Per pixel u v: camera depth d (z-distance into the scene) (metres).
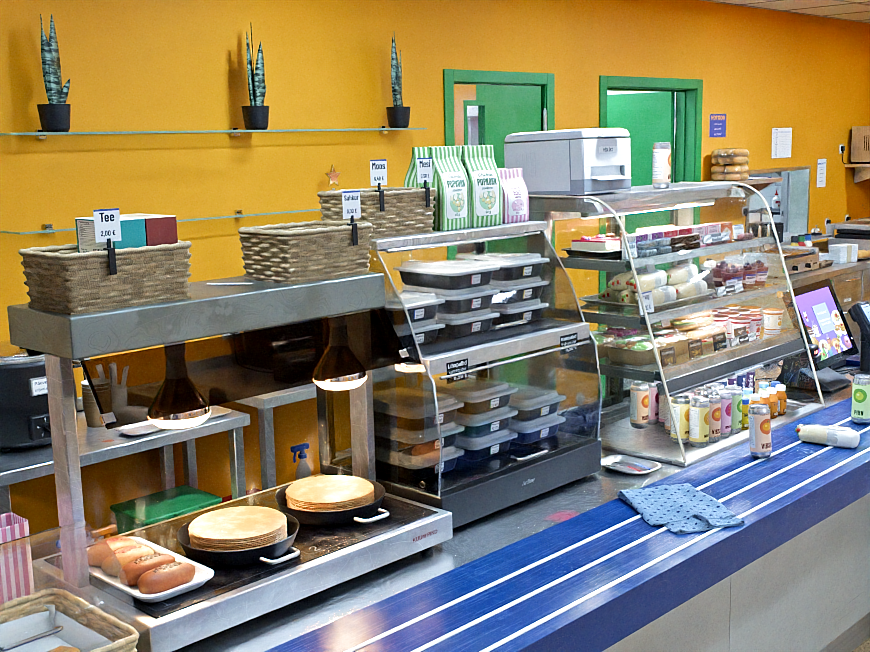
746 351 3.387
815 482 2.804
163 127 4.199
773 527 2.603
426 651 1.929
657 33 6.542
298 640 1.984
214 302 2.167
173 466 4.315
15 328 2.106
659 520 2.528
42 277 2.028
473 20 5.380
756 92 7.477
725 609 3.138
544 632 1.993
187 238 4.329
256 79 4.357
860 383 3.310
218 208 4.420
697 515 2.548
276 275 2.370
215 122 4.366
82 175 3.980
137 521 3.814
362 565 2.266
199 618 1.981
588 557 2.340
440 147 2.756
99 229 1.995
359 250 2.469
